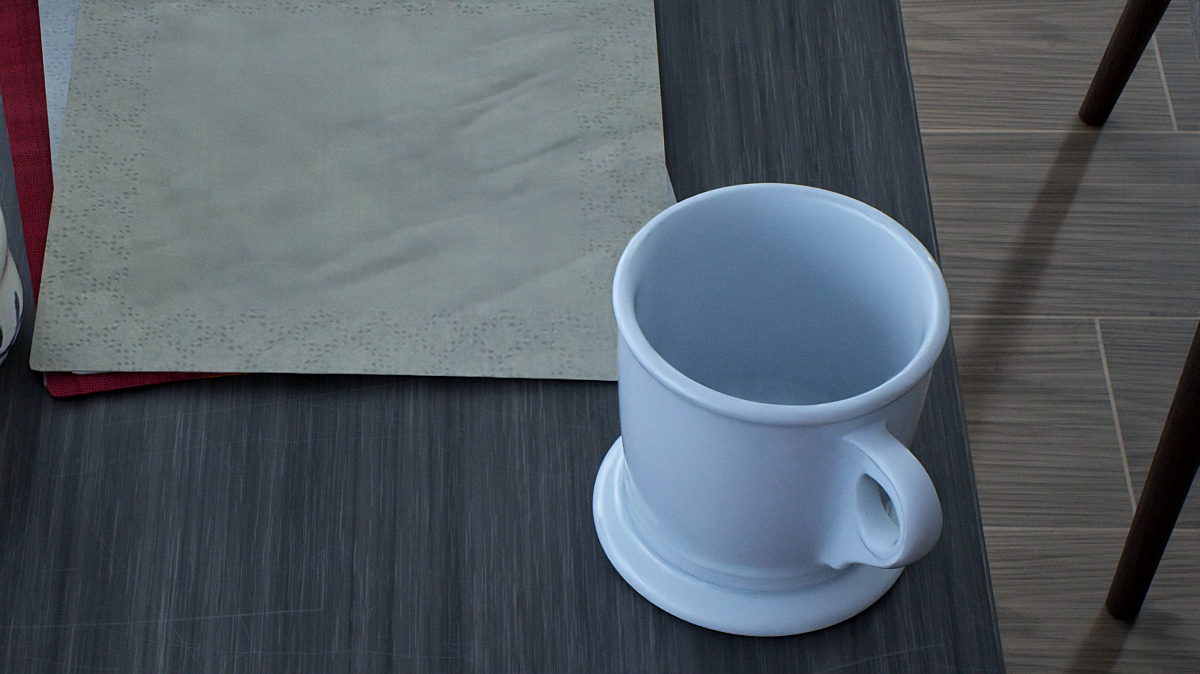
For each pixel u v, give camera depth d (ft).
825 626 2.613
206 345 2.858
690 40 3.181
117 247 2.954
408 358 2.843
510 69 3.132
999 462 6.026
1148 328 6.282
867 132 3.074
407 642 2.619
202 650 2.617
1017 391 6.162
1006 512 5.933
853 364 2.673
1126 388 6.163
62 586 2.671
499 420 2.802
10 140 3.079
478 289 2.904
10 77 3.149
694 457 2.486
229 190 3.009
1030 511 5.934
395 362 2.840
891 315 2.594
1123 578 5.677
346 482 2.751
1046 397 6.149
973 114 6.763
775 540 2.542
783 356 2.714
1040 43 6.931
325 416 2.810
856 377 2.677
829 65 3.149
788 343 2.703
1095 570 5.826
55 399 2.831
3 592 2.667
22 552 2.699
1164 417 6.104
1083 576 5.816
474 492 2.740
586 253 2.937
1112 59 6.505
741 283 2.659
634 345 2.462
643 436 2.533
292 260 2.937
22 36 3.194
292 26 3.187
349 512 2.726
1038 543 5.876
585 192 2.998
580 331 2.865
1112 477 5.993
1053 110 6.767
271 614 2.644
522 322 2.872
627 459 2.611
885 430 2.439
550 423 2.798
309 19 3.195
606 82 3.115
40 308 2.897
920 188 3.014
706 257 2.623
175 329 2.874
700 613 2.612
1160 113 6.754
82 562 2.690
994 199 6.566
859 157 3.048
